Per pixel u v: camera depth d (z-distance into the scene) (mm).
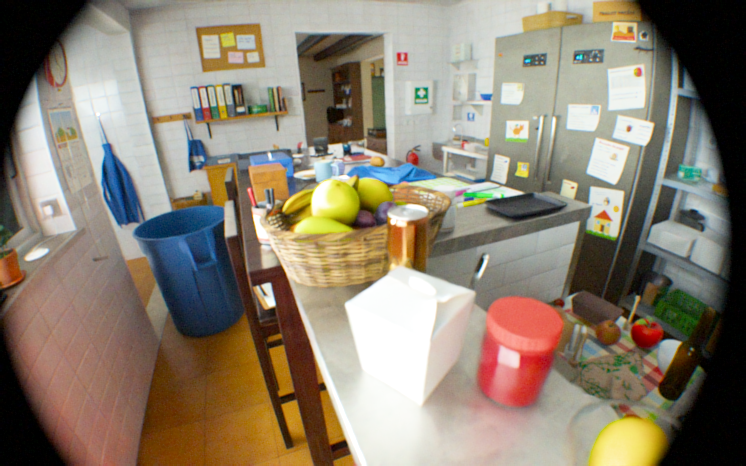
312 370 925
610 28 1462
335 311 476
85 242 1393
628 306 1931
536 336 272
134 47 2653
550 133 2028
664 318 1726
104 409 1211
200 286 2003
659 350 648
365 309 317
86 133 2771
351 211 535
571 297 960
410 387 316
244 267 1001
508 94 2272
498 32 3009
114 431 1238
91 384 1172
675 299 1841
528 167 2264
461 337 350
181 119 3040
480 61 3348
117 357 1464
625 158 1598
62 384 974
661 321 1740
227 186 1651
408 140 4037
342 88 7537
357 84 6461
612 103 1587
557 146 1997
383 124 6989
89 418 1078
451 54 3760
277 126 3398
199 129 3155
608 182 1725
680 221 1769
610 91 1577
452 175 1441
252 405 1644
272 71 3187
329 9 3130
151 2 2433
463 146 3438
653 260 2055
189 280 1942
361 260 558
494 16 2995
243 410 1616
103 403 1218
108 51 2575
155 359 1956
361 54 6184
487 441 280
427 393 323
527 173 2281
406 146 4058
